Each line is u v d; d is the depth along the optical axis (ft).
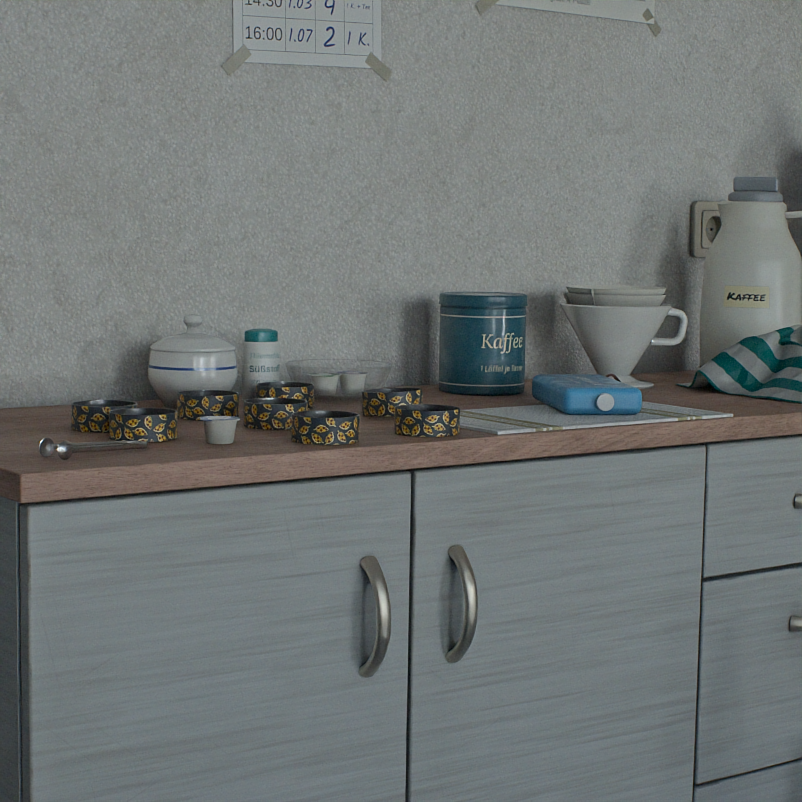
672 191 8.197
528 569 5.879
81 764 4.971
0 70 6.227
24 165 6.316
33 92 6.308
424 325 7.431
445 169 7.416
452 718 5.749
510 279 7.680
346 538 5.432
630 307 7.204
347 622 5.465
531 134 7.670
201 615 5.155
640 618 6.207
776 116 8.559
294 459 5.265
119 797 5.053
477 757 5.828
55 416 6.064
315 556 5.371
